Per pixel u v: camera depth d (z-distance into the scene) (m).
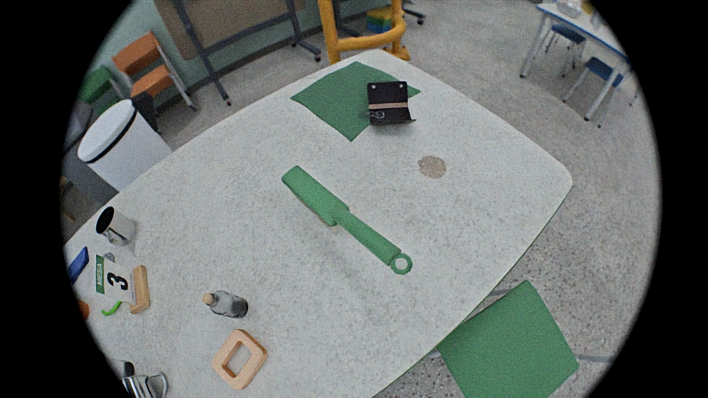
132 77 1.534
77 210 1.408
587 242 0.994
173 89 1.882
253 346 0.341
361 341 0.354
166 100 1.900
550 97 1.610
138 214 0.520
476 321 0.577
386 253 0.338
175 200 0.532
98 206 1.397
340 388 0.317
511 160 0.515
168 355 0.342
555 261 0.973
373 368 0.331
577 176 1.206
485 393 0.473
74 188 1.571
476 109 0.614
